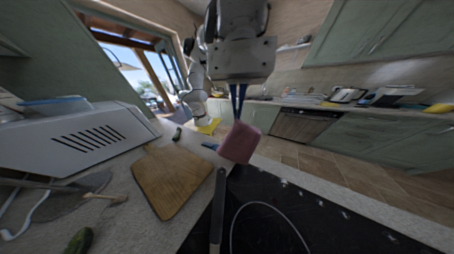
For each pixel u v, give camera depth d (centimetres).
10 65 35.4
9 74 35.8
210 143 43.4
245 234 17.4
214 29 18.3
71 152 29.0
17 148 22.3
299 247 15.8
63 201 23.4
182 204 21.6
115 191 26.1
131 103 68.4
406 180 88.1
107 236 18.2
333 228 17.6
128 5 81.9
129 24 95.4
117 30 182.7
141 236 18.0
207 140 47.3
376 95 87.0
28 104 24.1
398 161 90.7
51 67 41.4
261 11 11.6
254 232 17.6
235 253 15.5
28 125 22.3
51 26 38.4
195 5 114.7
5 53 32.1
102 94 55.9
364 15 66.3
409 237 16.2
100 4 73.8
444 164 76.3
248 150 20.3
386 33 65.9
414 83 85.7
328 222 18.4
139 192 25.5
